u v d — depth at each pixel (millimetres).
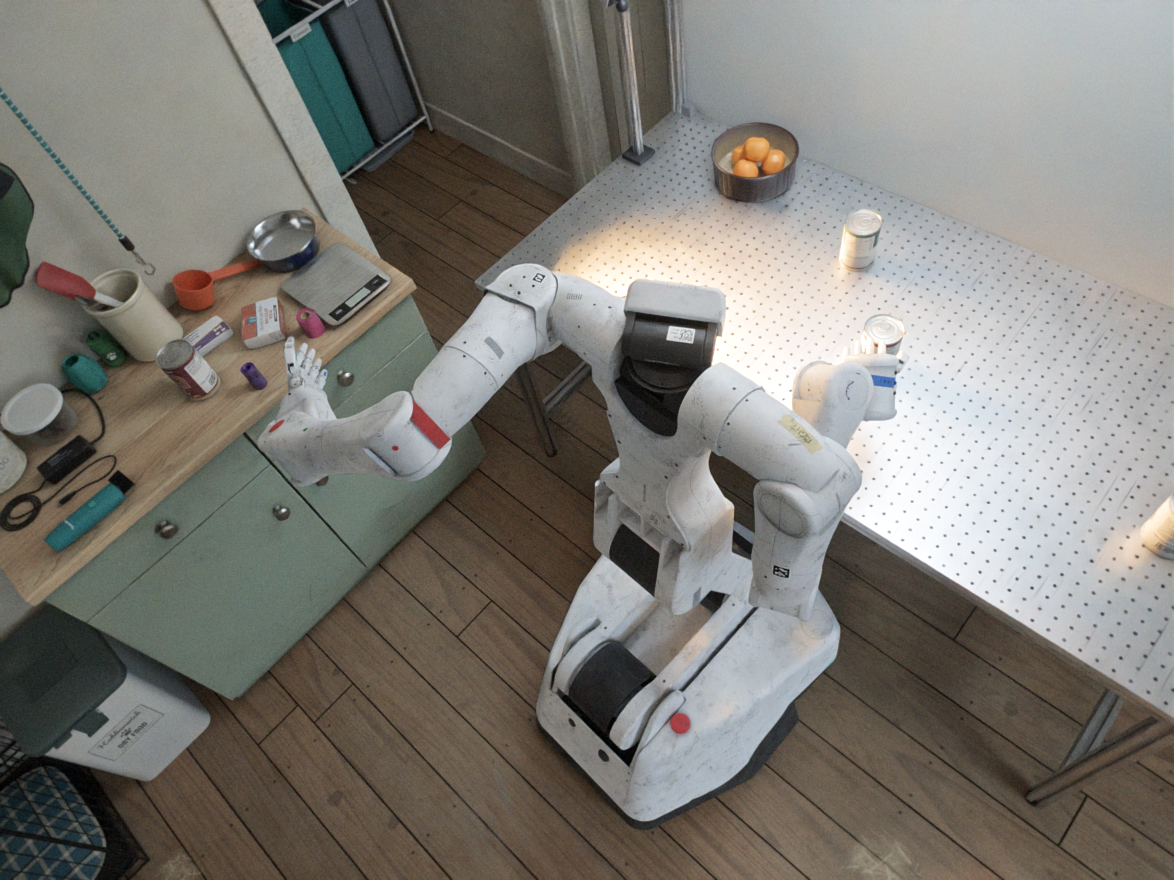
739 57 1879
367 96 3155
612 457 2469
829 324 1674
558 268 1865
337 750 2102
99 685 1828
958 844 1806
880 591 2136
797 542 1001
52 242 1589
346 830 1994
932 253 1740
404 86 3263
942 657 2025
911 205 1827
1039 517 1396
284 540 1939
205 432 1626
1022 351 1576
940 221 1786
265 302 1758
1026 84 1473
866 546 2208
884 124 1738
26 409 1626
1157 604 1289
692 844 1876
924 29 1531
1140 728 1344
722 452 1015
